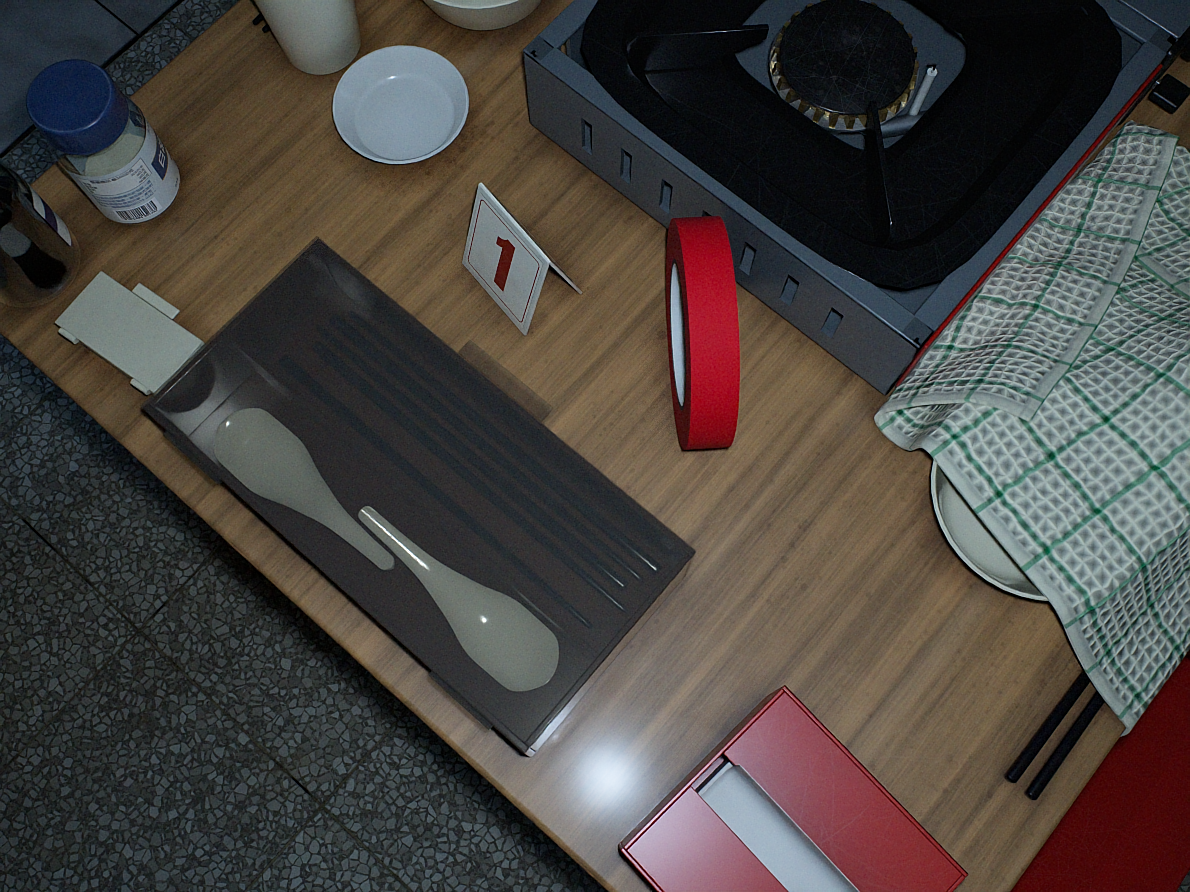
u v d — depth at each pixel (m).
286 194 0.705
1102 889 0.853
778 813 0.544
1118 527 0.585
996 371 0.617
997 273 0.672
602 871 0.592
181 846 1.294
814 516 0.647
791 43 0.647
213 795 1.310
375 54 0.710
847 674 0.622
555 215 0.701
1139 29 0.642
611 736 0.612
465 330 0.679
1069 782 0.606
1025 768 0.602
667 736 0.612
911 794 0.604
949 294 0.595
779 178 0.627
